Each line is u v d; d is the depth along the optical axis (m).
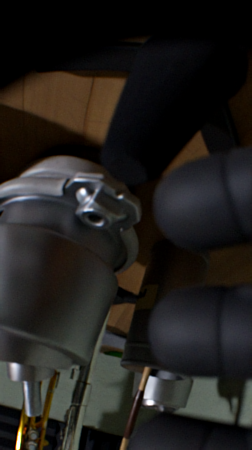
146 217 0.212
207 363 0.057
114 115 0.055
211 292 0.057
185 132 0.059
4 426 0.798
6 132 0.118
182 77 0.052
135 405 0.265
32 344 0.127
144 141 0.052
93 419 0.927
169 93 0.052
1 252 0.110
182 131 0.058
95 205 0.117
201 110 0.060
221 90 0.063
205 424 0.054
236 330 0.052
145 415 0.989
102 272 0.143
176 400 0.472
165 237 0.237
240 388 0.600
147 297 0.229
